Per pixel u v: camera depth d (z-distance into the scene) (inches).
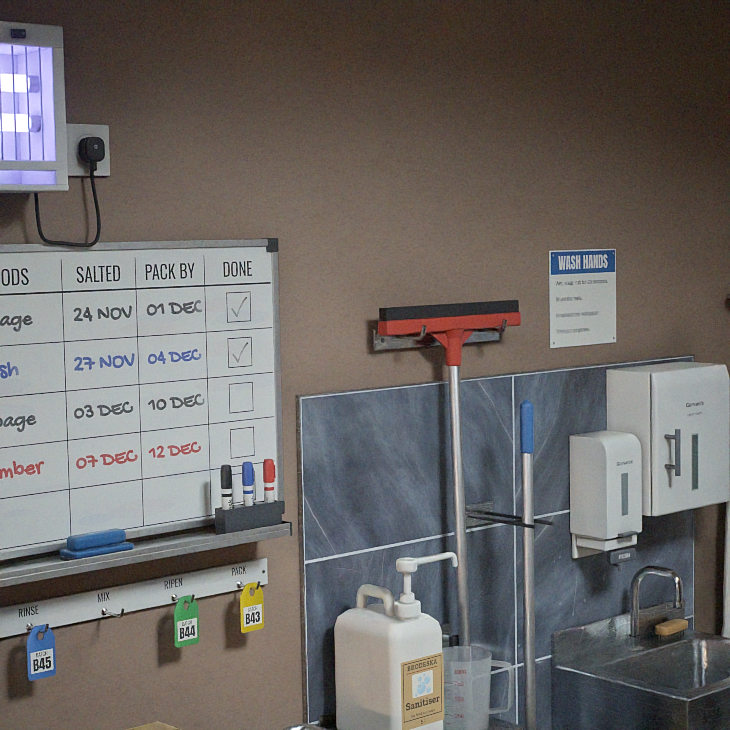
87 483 101.17
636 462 131.75
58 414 99.52
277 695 113.31
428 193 120.71
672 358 141.05
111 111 101.77
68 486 100.26
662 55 138.56
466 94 122.87
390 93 117.63
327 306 114.60
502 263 126.48
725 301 146.45
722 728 124.71
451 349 119.76
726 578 144.79
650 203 138.48
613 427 134.79
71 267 99.61
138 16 102.76
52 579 100.60
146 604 104.98
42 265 98.24
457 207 122.83
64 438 99.89
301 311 113.02
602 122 133.70
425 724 111.20
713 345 145.56
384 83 117.18
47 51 93.99
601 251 134.27
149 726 97.25
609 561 130.67
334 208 114.58
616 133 134.98
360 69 115.56
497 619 127.60
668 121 139.57
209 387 107.16
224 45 107.40
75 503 100.66
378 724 110.92
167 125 104.67
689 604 144.46
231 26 107.71
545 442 130.37
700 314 144.03
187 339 105.76
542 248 129.52
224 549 109.52
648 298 138.95
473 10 122.92
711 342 145.34
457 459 120.43
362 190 116.27
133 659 104.98
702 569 146.15
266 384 110.39
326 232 114.19
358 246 116.29
